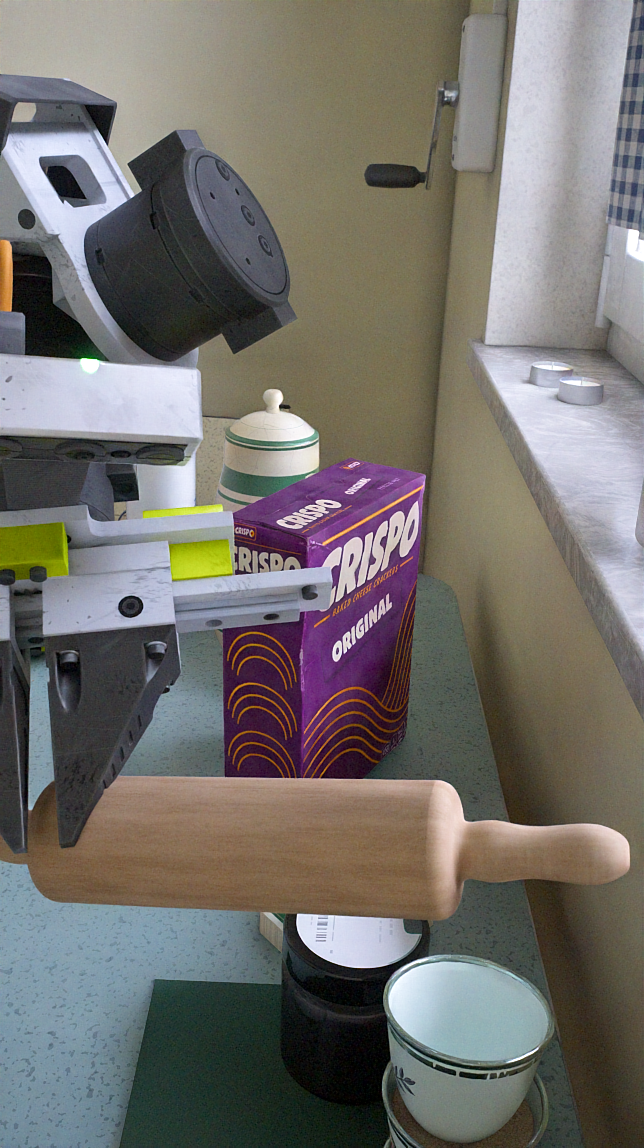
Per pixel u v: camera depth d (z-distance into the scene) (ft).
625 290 3.422
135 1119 1.692
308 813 1.102
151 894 1.145
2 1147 1.655
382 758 2.614
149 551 1.220
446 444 4.967
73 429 1.077
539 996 1.395
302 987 1.664
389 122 5.008
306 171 5.093
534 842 1.073
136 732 1.207
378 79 4.940
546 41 3.523
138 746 2.695
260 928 2.102
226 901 1.128
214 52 4.907
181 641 3.229
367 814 1.086
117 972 1.995
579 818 2.210
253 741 2.330
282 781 1.154
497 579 3.366
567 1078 1.820
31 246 1.387
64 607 1.182
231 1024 1.875
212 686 2.988
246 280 1.242
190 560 1.253
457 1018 1.465
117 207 1.304
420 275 5.265
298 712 2.240
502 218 3.731
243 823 1.112
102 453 1.116
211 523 1.247
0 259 1.129
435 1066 1.286
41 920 2.113
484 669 3.546
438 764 2.678
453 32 4.864
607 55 3.536
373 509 2.305
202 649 3.187
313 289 5.297
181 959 2.032
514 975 1.434
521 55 3.539
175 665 1.254
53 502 1.198
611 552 2.074
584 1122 2.069
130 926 2.108
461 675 3.108
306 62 4.918
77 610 1.182
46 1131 1.684
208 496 5.119
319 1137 1.677
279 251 1.370
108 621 1.177
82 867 1.151
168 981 1.960
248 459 2.916
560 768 2.398
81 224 1.307
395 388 5.476
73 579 1.200
